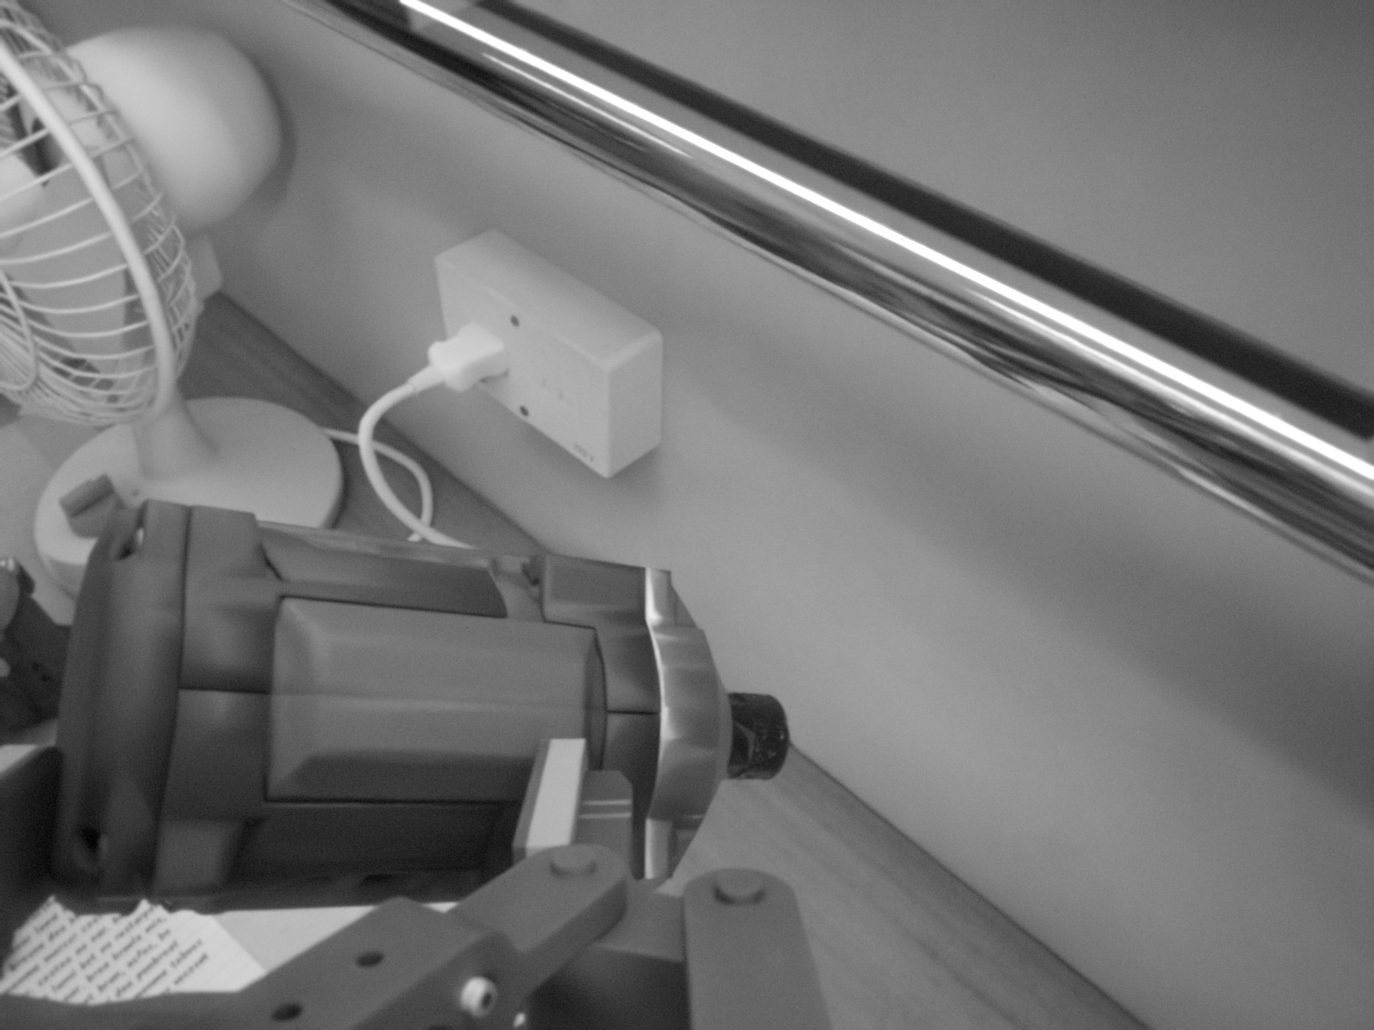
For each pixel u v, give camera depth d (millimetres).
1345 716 348
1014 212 340
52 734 595
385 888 169
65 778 158
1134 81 293
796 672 568
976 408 391
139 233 558
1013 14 307
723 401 492
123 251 465
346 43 561
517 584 185
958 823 535
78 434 759
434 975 96
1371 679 335
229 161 563
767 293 436
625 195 467
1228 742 388
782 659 571
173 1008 102
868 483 452
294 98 631
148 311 486
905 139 354
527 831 135
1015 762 479
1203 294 310
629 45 419
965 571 438
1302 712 359
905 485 437
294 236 731
